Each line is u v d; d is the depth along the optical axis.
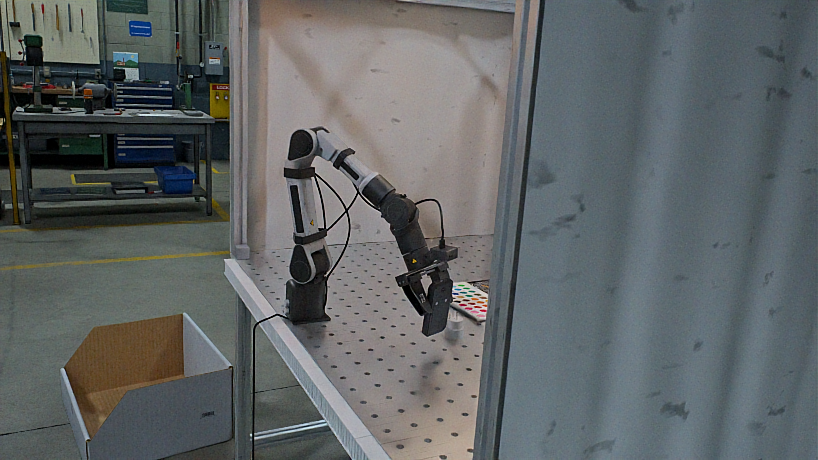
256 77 1.932
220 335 3.451
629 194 0.764
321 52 1.997
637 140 0.750
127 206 6.069
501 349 0.744
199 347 2.757
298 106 2.010
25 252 4.587
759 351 0.946
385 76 2.112
